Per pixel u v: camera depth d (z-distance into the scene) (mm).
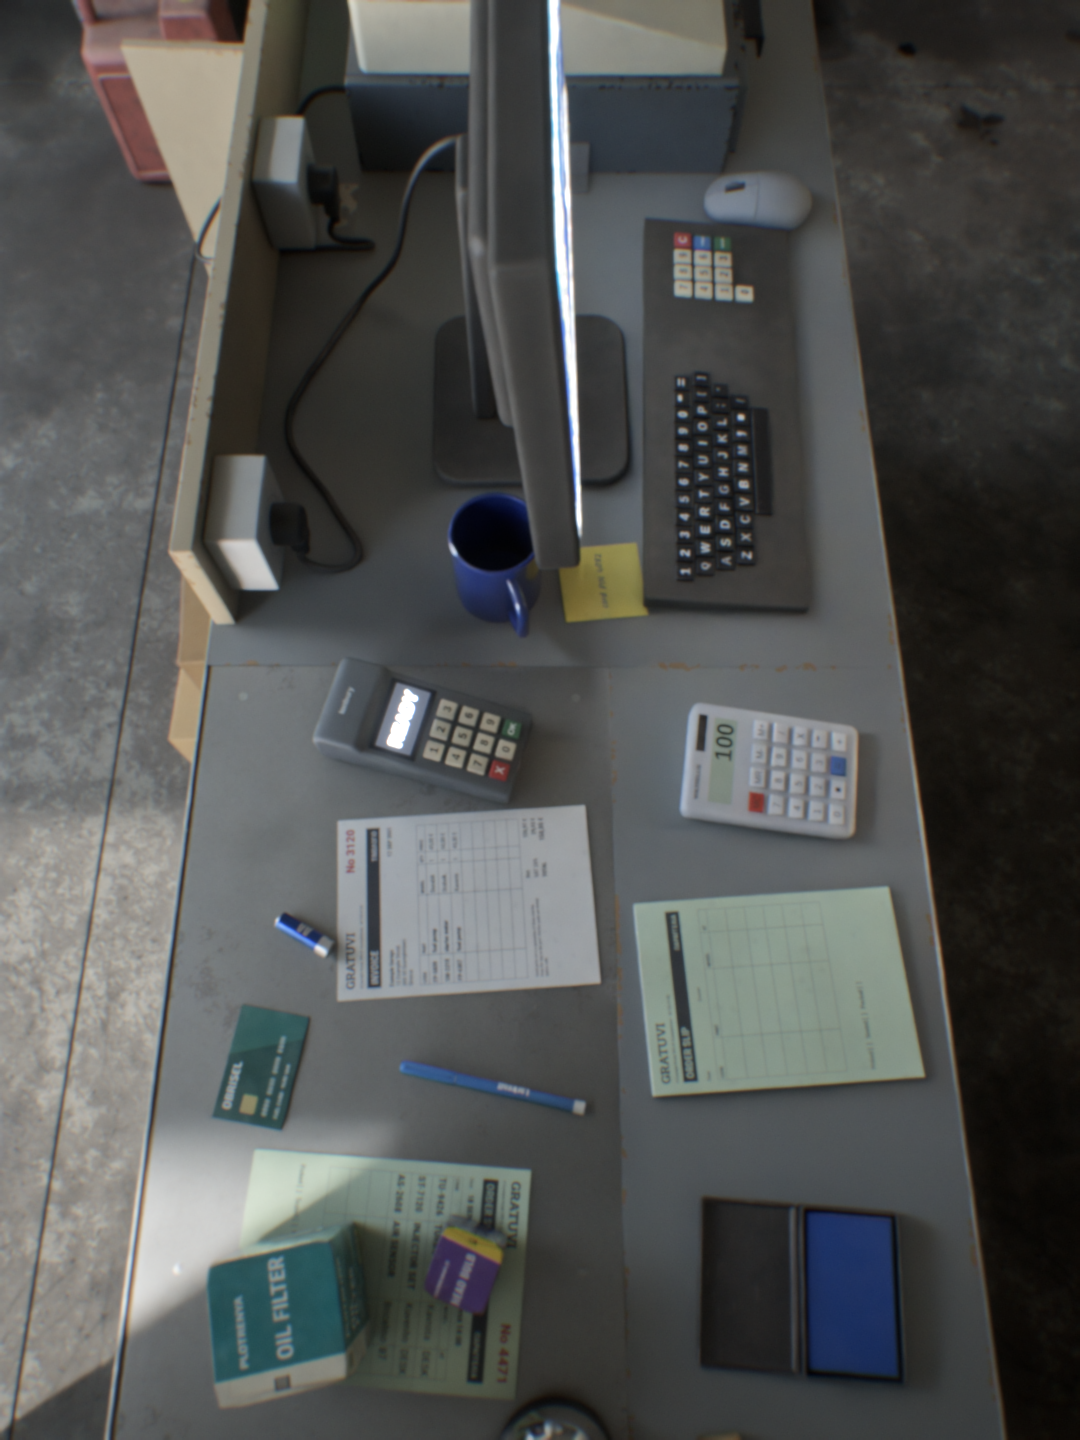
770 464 968
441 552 950
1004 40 2623
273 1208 753
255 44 1003
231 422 904
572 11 961
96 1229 1646
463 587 882
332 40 1190
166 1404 710
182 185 1691
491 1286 669
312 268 1069
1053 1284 1622
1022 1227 1650
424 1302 731
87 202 2421
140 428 2194
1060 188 2444
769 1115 777
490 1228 738
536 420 636
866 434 997
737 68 1028
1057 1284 1622
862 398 1013
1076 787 1914
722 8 1018
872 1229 737
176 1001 806
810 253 1078
